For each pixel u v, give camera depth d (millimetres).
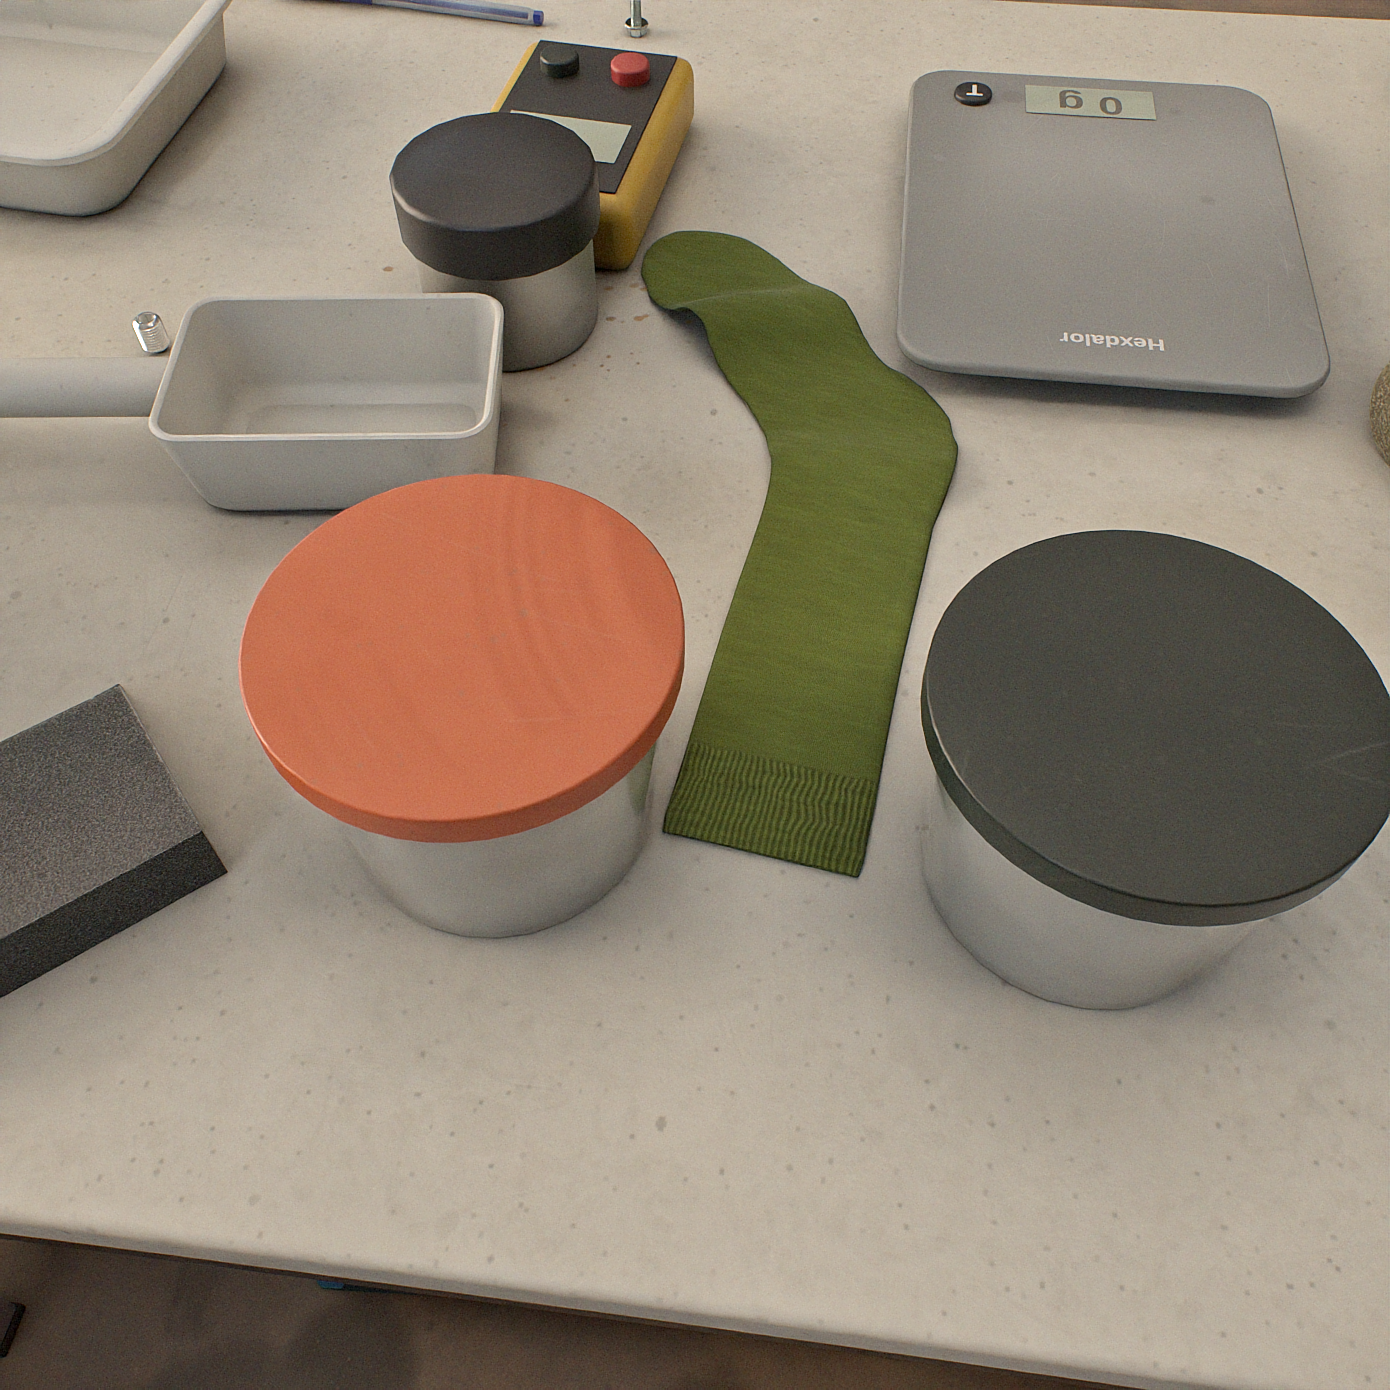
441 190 485
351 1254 335
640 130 577
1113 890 297
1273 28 694
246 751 426
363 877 398
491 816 309
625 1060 364
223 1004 375
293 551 358
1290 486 495
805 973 379
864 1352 783
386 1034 369
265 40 691
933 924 389
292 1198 343
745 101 655
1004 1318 325
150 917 391
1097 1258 334
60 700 438
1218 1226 338
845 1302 328
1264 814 308
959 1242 336
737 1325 334
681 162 624
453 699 329
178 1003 375
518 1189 344
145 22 672
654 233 591
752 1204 342
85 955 384
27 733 399
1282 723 324
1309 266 575
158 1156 350
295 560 357
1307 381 503
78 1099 359
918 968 380
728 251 578
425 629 342
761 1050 366
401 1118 355
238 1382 1034
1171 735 322
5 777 390
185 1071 363
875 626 453
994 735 322
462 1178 346
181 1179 346
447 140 503
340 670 334
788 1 714
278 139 636
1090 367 509
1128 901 299
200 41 633
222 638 454
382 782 314
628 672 334
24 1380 1036
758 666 443
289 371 516
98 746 397
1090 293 536
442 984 378
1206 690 330
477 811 309
